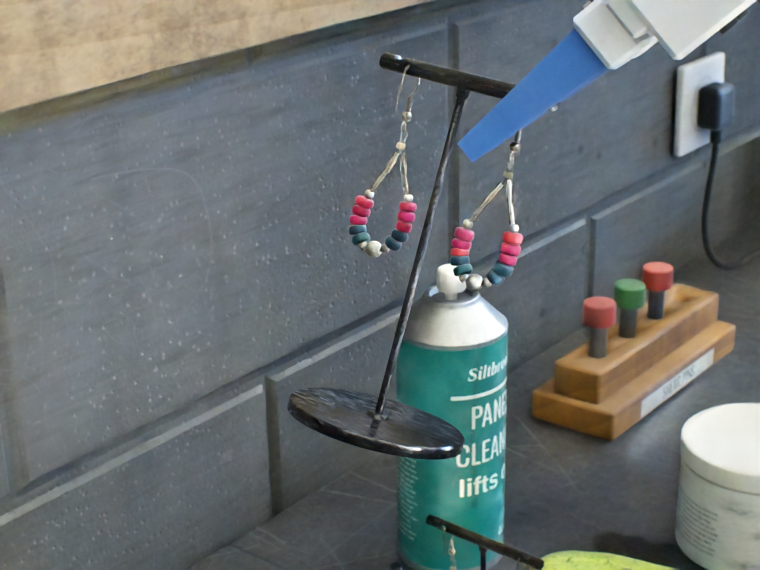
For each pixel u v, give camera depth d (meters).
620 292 1.063
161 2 0.738
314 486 0.975
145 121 0.778
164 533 0.862
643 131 1.244
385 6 0.886
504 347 0.831
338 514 0.940
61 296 0.757
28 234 0.730
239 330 0.878
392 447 0.430
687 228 1.358
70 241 0.754
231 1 0.778
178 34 0.752
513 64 1.056
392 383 1.021
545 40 1.084
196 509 0.881
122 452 0.824
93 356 0.786
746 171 1.443
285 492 0.950
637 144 1.240
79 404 0.785
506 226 1.097
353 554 0.894
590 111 1.162
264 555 0.894
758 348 1.175
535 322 1.165
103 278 0.779
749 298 1.277
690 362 1.106
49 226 0.740
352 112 0.918
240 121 0.838
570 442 1.028
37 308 0.746
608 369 1.030
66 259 0.755
